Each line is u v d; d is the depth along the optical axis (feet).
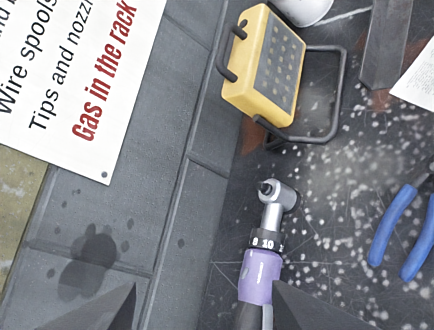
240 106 1.969
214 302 2.202
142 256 2.055
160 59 2.228
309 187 2.055
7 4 1.695
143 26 2.148
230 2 2.650
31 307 1.679
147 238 2.083
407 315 1.537
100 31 1.976
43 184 1.765
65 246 1.799
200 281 2.292
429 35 1.909
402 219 1.681
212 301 2.214
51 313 1.731
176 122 2.268
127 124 2.036
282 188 1.962
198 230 2.312
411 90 1.863
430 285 1.522
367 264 1.712
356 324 0.297
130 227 2.022
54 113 1.792
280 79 2.008
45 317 1.714
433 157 1.650
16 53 1.704
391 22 2.068
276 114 1.989
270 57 1.968
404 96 1.874
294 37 2.116
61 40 1.840
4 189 1.648
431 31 1.909
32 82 1.739
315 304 0.341
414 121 1.803
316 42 2.400
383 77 1.980
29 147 1.709
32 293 1.686
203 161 2.397
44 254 1.731
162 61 2.236
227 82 1.941
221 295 2.187
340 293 1.745
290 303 0.344
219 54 1.840
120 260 1.971
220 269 2.259
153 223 2.114
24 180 1.703
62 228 1.794
